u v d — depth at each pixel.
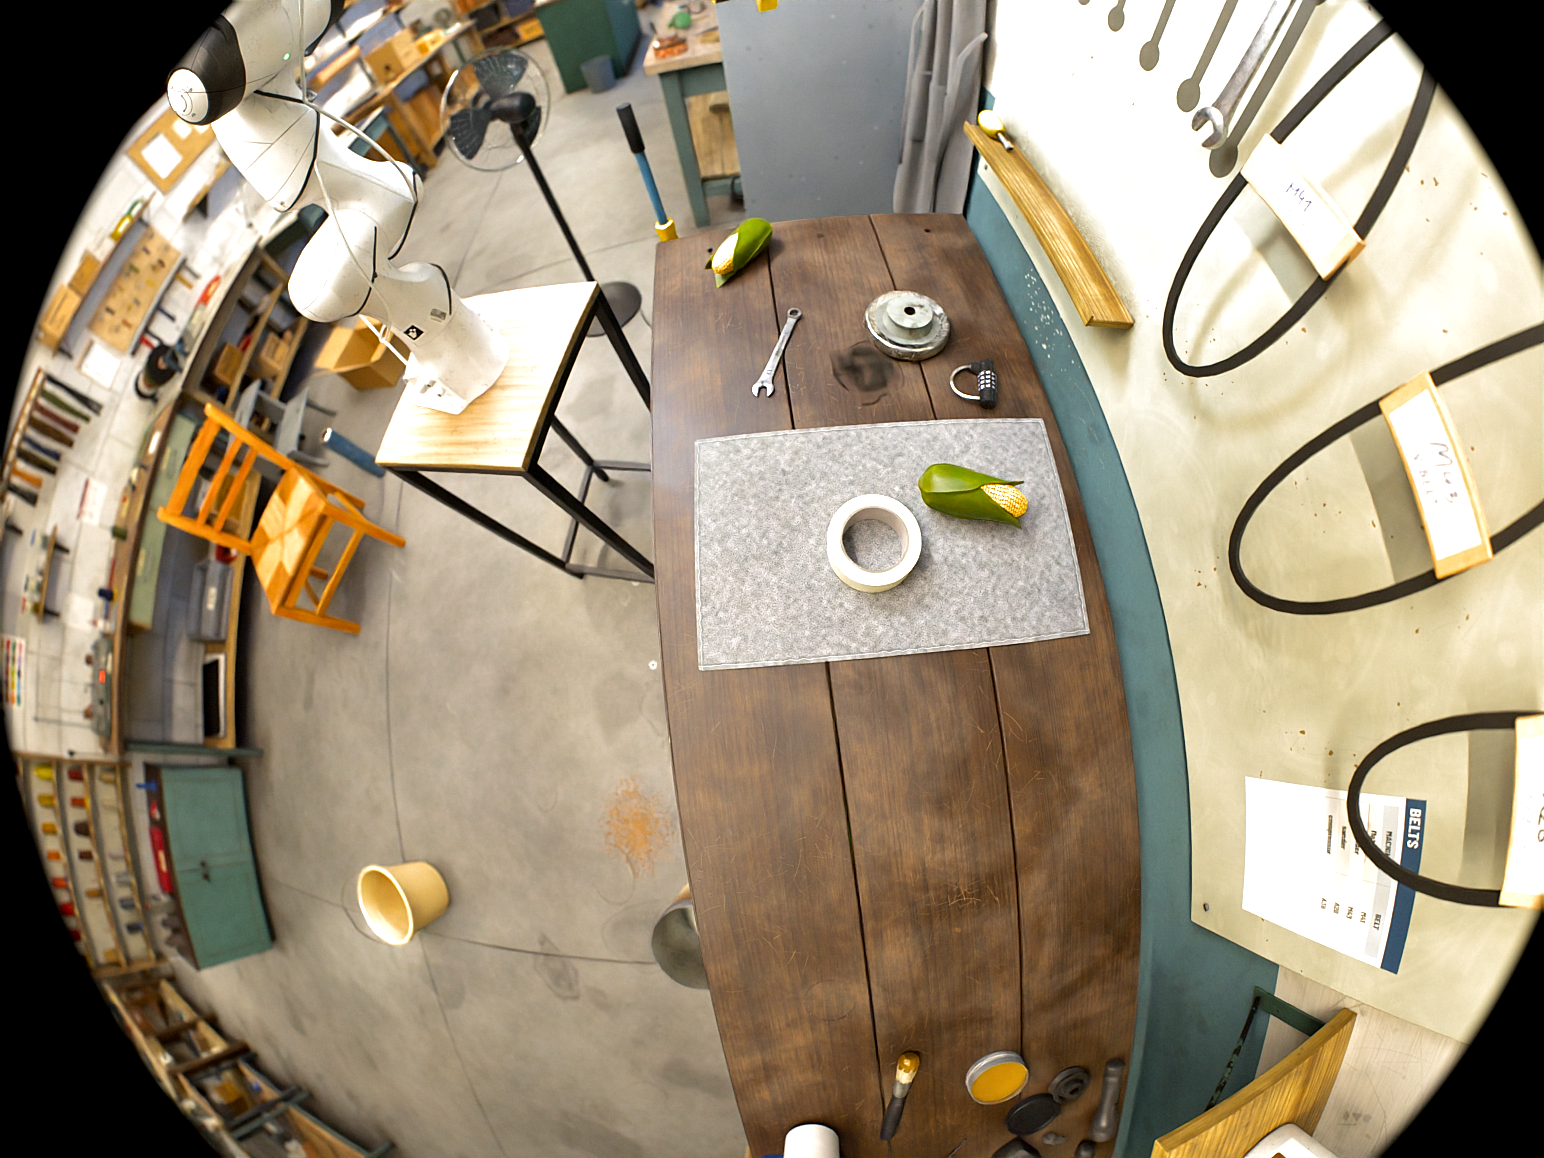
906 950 0.491
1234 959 0.311
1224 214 0.245
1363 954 0.141
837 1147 0.383
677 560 0.611
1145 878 0.516
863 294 0.701
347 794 1.374
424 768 1.400
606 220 1.968
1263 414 0.283
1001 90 0.475
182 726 1.128
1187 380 0.368
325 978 1.150
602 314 0.777
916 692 0.564
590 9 1.831
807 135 0.914
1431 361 0.111
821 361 0.671
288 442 1.504
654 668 1.458
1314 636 0.257
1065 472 0.619
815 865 0.522
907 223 0.742
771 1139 0.418
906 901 0.506
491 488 1.632
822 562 0.599
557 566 1.366
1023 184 0.481
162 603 1.096
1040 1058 0.433
